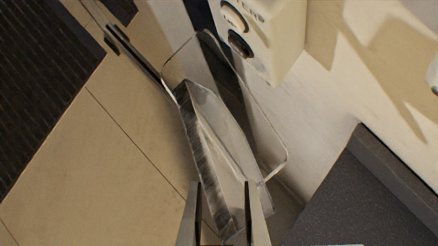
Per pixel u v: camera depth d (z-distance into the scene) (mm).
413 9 271
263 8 321
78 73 1642
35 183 1584
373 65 368
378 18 311
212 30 1601
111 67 1631
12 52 1708
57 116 1619
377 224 515
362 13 323
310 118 636
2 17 1748
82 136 1593
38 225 1550
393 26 303
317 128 645
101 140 1579
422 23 274
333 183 532
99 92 1618
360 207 522
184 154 1524
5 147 1626
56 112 1623
